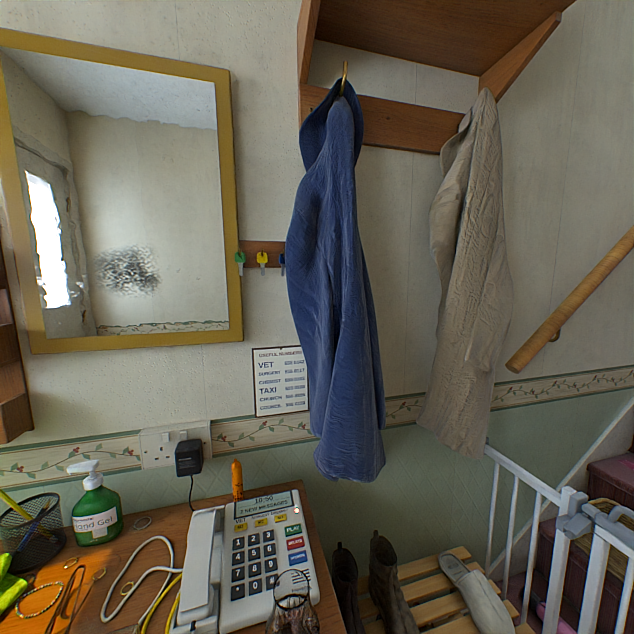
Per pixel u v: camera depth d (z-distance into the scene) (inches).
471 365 26.43
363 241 27.88
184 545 21.84
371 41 24.19
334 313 24.00
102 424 23.94
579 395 40.07
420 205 28.98
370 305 25.50
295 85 24.13
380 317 29.64
